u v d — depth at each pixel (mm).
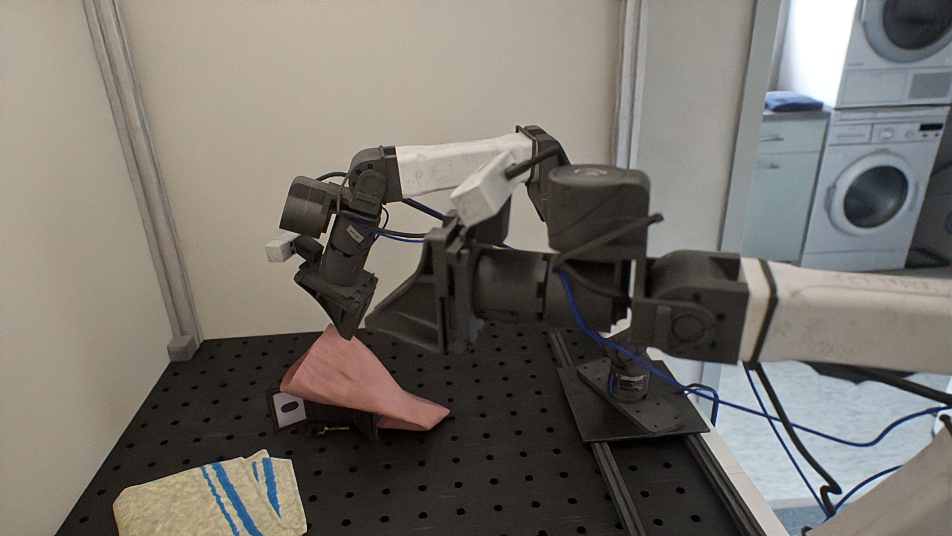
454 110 1118
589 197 400
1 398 722
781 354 408
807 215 3220
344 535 790
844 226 3174
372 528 800
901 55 2828
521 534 784
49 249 832
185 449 952
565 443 939
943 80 2942
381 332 510
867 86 2926
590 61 1106
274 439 967
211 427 999
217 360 1185
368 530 797
